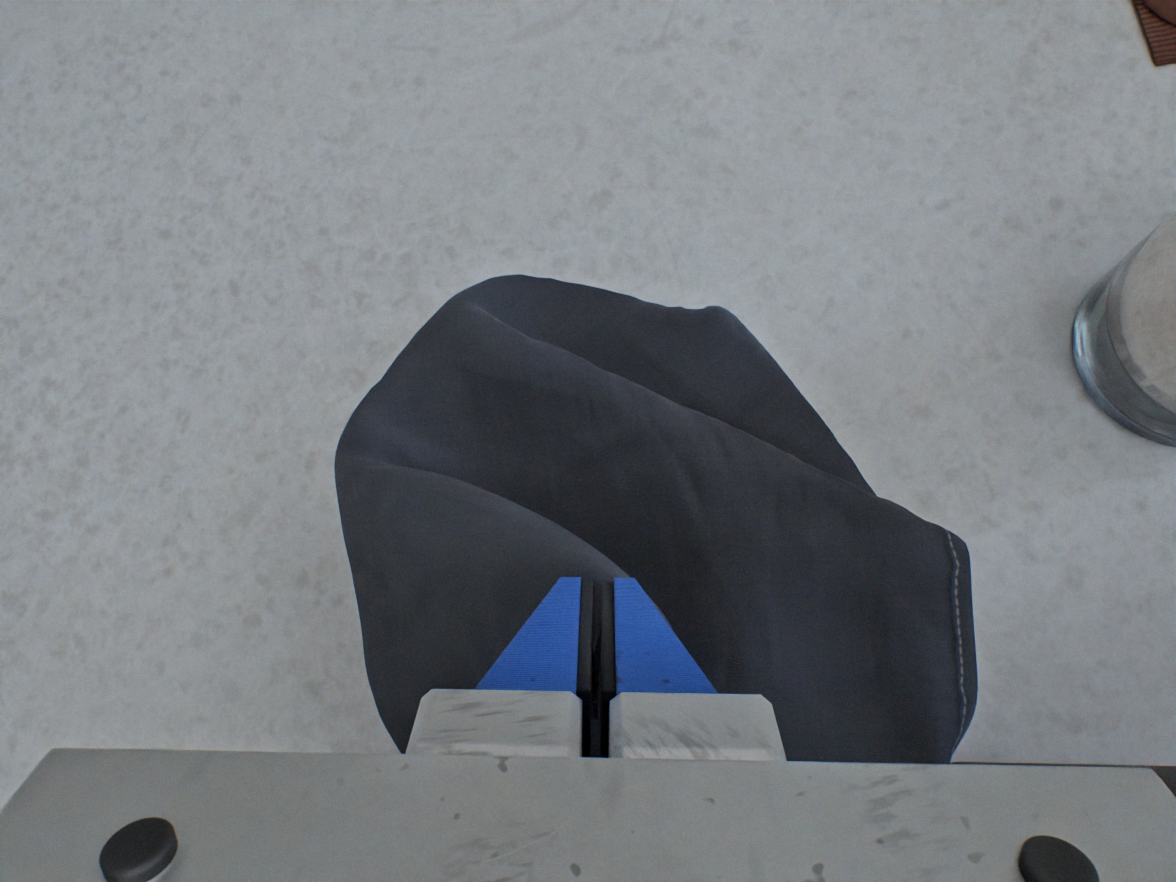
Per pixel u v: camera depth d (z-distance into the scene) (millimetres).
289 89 308
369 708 249
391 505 203
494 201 286
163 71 317
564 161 286
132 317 293
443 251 283
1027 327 252
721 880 70
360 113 301
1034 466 242
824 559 235
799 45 285
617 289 272
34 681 265
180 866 71
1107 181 260
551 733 94
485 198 286
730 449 238
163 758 82
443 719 96
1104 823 75
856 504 233
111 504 276
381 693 221
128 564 270
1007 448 244
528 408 248
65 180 311
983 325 254
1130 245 254
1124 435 241
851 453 250
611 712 99
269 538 266
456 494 190
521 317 270
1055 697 227
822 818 75
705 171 278
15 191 312
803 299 263
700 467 236
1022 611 233
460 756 82
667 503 240
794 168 275
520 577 154
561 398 245
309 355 280
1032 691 228
